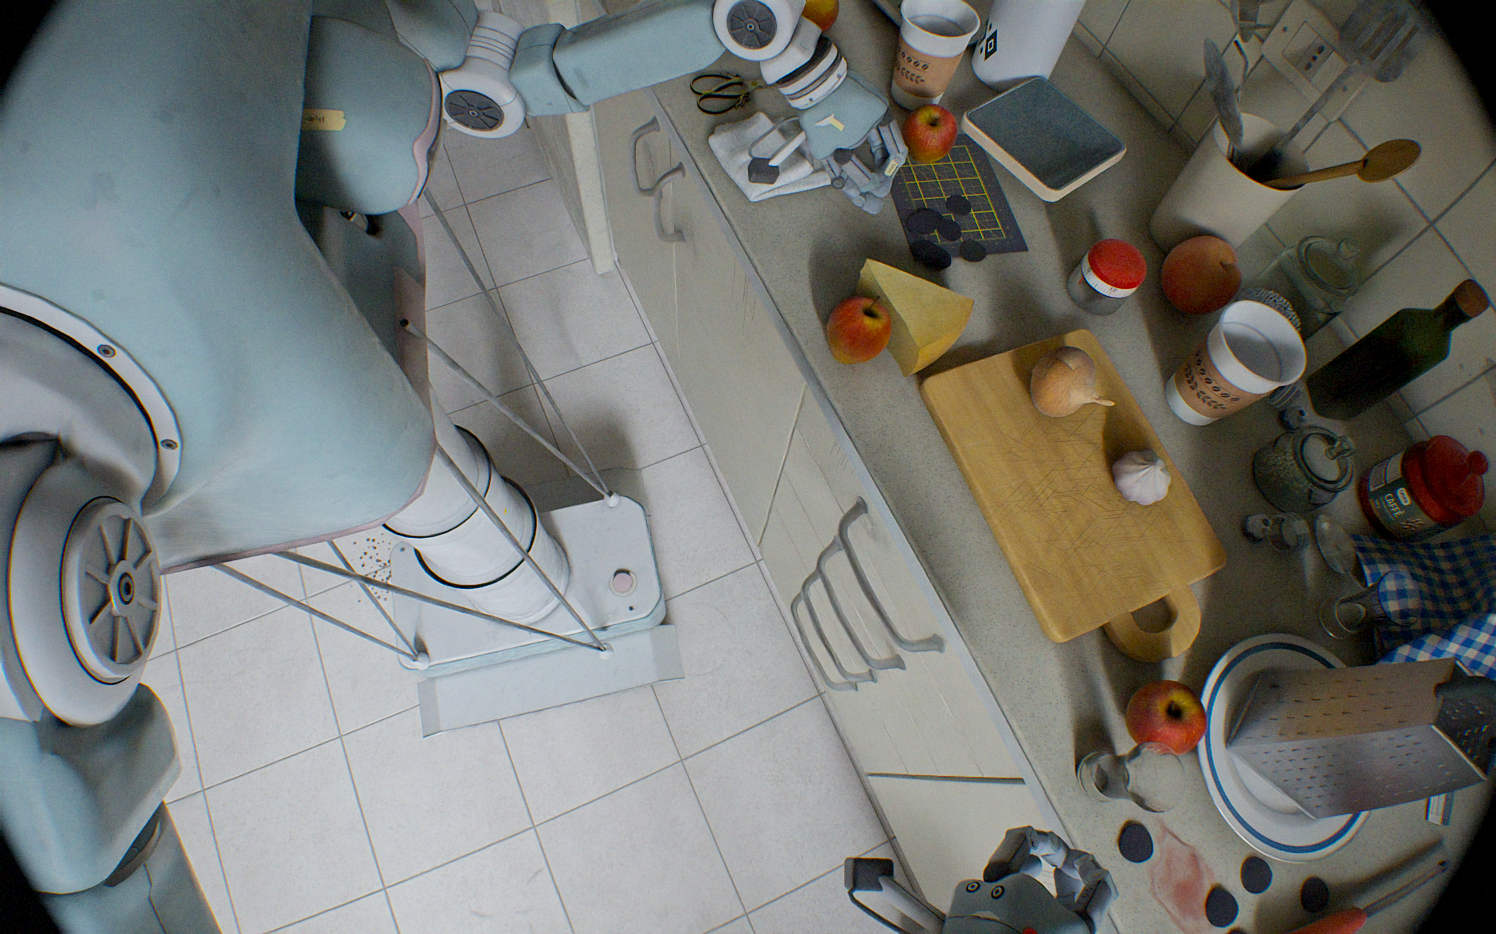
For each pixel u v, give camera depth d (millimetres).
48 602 169
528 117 1887
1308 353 740
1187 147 853
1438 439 604
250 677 1377
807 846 1322
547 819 1316
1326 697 493
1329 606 609
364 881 1246
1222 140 721
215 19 216
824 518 907
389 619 1038
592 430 1640
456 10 593
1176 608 602
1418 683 418
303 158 337
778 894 1286
